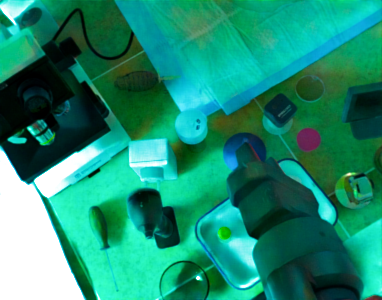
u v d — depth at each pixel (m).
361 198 0.756
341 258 0.439
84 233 0.828
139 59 0.907
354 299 0.423
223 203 0.805
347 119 0.808
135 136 0.867
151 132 0.866
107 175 0.852
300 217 0.468
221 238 0.751
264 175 0.503
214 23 0.896
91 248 0.820
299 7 0.900
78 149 0.698
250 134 0.841
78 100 0.704
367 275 1.597
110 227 0.827
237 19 0.903
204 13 0.909
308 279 0.409
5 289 0.811
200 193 0.829
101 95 0.894
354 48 0.874
